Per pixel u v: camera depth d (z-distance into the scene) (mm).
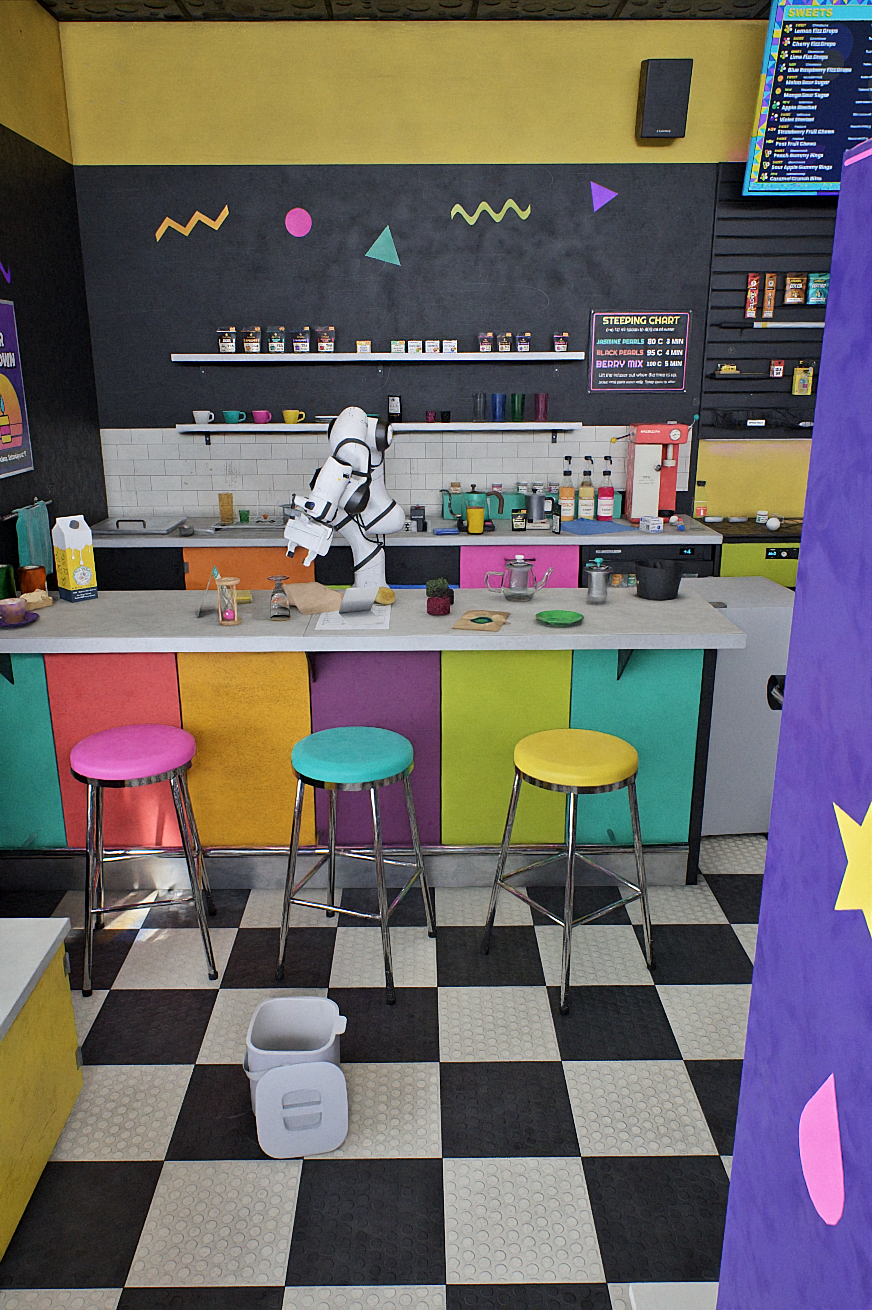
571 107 4277
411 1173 2046
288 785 3055
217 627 2770
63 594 3100
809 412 4650
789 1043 613
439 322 4539
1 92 3590
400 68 4228
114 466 4716
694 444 4713
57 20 4147
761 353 4571
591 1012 2551
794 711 602
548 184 4368
